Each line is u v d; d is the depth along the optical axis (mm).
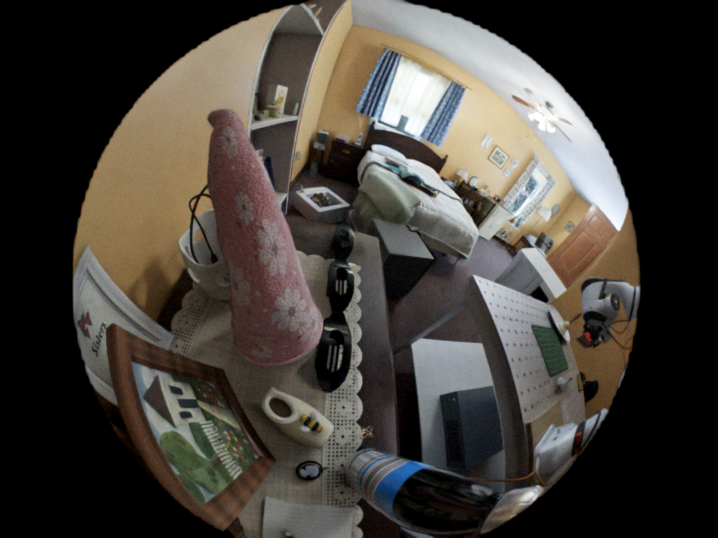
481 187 3081
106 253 104
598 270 681
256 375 243
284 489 149
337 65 1631
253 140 815
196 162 251
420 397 819
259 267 133
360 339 343
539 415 295
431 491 75
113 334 57
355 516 141
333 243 458
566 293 974
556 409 314
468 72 1466
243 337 179
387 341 359
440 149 2623
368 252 520
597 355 563
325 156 2806
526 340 496
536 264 1530
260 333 167
